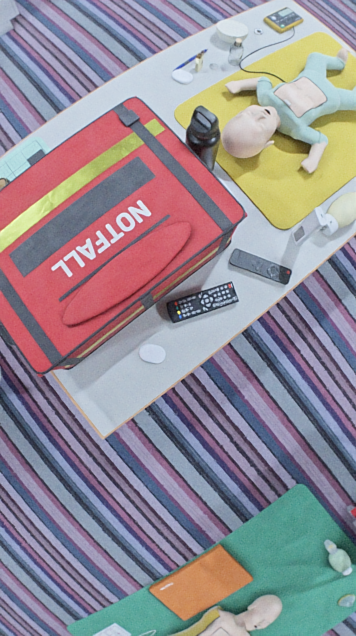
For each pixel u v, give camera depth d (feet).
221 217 2.503
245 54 3.380
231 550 5.125
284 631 4.911
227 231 2.496
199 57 3.149
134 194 2.526
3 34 6.147
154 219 2.507
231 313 3.100
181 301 3.040
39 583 5.054
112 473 5.288
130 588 5.063
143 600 5.018
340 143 3.249
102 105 3.308
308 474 5.274
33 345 2.420
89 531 5.180
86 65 6.009
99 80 5.966
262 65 3.344
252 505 5.228
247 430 5.356
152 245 2.434
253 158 3.224
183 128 3.277
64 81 5.972
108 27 6.118
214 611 4.757
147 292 2.453
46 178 2.543
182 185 2.533
